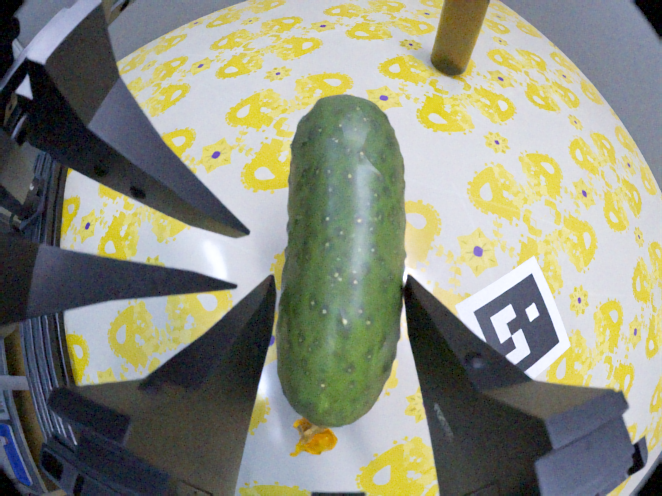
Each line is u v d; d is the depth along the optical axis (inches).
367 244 3.54
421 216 9.19
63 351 7.89
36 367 6.87
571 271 8.26
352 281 3.41
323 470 6.96
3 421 21.81
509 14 14.22
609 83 10.11
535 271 8.38
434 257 8.76
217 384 2.40
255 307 3.32
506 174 9.55
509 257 8.60
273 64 11.94
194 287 2.70
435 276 8.58
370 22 12.95
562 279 8.21
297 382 3.56
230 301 8.67
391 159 3.92
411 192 9.46
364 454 7.07
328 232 3.60
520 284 8.29
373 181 3.69
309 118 4.14
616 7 5.12
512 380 2.05
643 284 7.64
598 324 7.51
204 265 9.07
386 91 10.97
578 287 8.05
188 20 14.58
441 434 2.66
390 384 7.71
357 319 3.38
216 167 10.20
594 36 8.88
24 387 20.32
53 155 2.34
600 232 8.61
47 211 9.11
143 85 12.61
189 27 14.48
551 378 7.20
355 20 13.07
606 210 8.89
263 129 10.61
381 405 7.53
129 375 7.99
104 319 8.63
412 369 7.80
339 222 3.59
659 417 5.01
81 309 8.78
